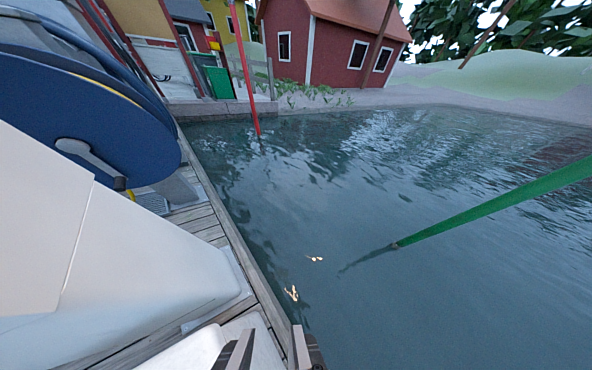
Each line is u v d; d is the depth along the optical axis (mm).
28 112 334
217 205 1095
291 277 1135
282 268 1179
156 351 545
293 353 65
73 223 194
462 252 1431
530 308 1115
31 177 181
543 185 566
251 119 3961
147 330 352
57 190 199
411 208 1844
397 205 1863
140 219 322
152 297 243
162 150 522
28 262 138
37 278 137
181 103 3098
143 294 229
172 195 976
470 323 1014
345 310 1009
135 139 463
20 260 134
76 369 500
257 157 2467
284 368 506
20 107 325
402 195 2027
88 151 417
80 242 188
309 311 988
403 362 850
